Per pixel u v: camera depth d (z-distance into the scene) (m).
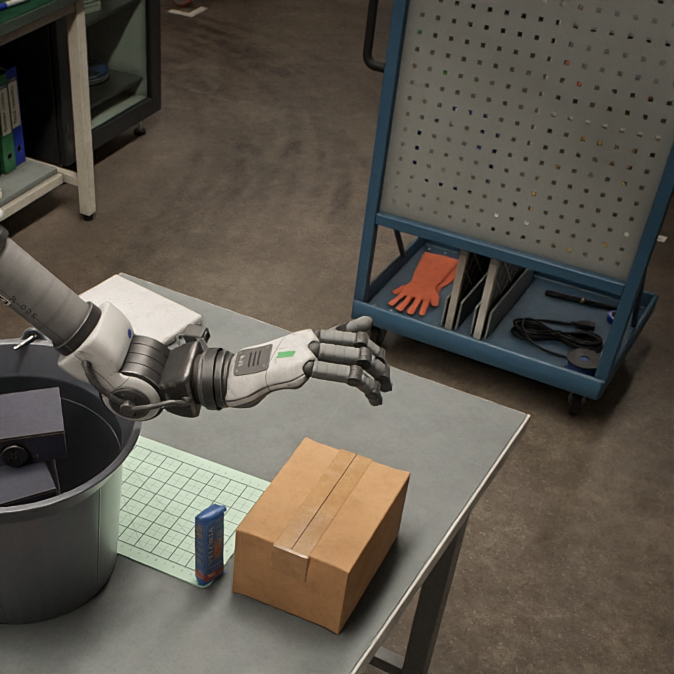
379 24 5.002
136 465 1.488
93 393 1.295
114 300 1.770
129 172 3.885
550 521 2.528
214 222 3.607
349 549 1.215
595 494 2.597
